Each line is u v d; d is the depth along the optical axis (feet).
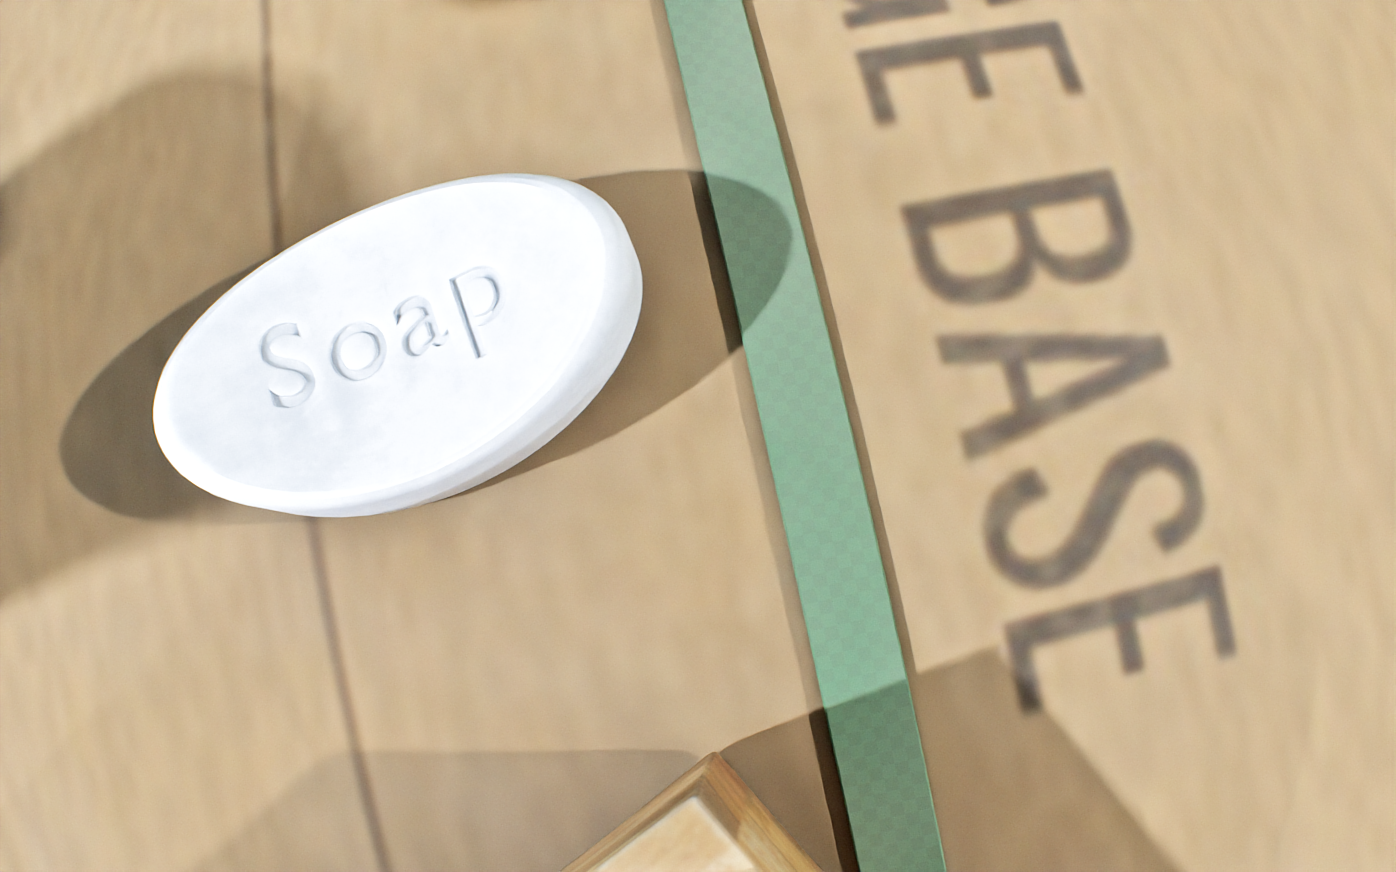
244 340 0.590
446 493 0.638
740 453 0.660
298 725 0.654
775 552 0.652
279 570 0.668
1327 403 0.643
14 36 0.744
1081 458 0.648
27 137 0.727
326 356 0.595
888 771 0.623
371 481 0.584
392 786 0.646
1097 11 0.686
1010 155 0.676
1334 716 0.616
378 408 0.591
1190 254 0.661
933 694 0.635
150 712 0.660
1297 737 0.616
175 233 0.704
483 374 0.587
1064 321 0.660
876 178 0.678
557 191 0.580
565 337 0.575
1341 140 0.665
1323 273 0.654
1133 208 0.667
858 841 0.619
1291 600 0.628
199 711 0.659
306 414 0.588
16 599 0.677
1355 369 0.644
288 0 0.724
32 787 0.658
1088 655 0.632
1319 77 0.672
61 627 0.672
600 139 0.692
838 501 0.646
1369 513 0.631
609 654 0.649
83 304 0.703
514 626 0.655
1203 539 0.637
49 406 0.694
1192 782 0.617
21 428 0.694
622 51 0.700
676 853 0.467
